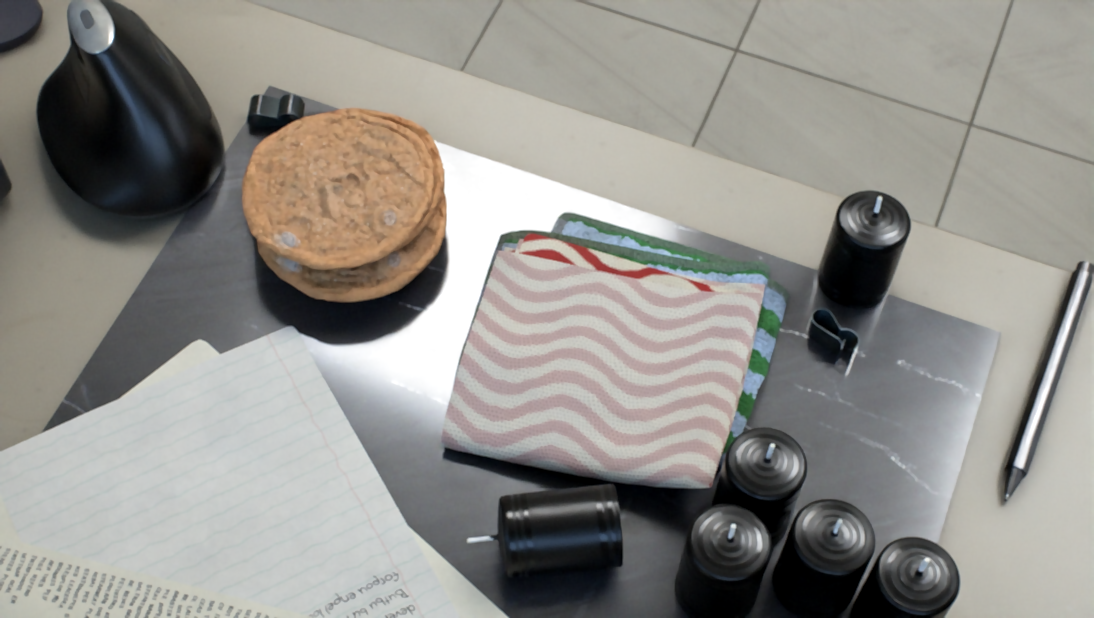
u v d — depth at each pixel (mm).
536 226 793
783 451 675
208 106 801
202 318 757
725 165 821
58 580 683
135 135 757
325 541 698
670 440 709
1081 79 2028
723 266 764
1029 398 747
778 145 1951
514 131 827
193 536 697
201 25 857
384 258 752
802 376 754
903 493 723
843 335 758
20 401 733
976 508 724
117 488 707
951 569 650
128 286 768
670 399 720
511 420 717
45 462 713
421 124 827
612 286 752
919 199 1917
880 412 745
